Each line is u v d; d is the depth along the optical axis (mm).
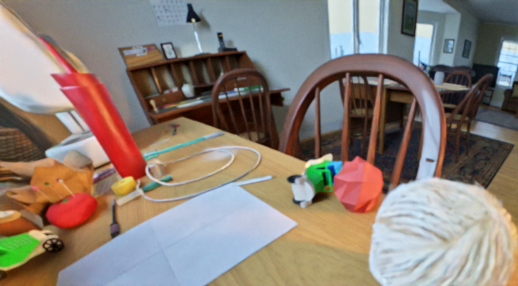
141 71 1185
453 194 104
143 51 1082
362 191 197
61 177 203
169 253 175
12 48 231
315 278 160
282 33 1870
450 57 4911
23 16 781
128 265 162
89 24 890
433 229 85
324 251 182
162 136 524
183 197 247
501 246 83
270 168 314
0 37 225
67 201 197
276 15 1722
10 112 785
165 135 529
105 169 359
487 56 5643
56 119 949
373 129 389
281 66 2062
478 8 4040
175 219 215
